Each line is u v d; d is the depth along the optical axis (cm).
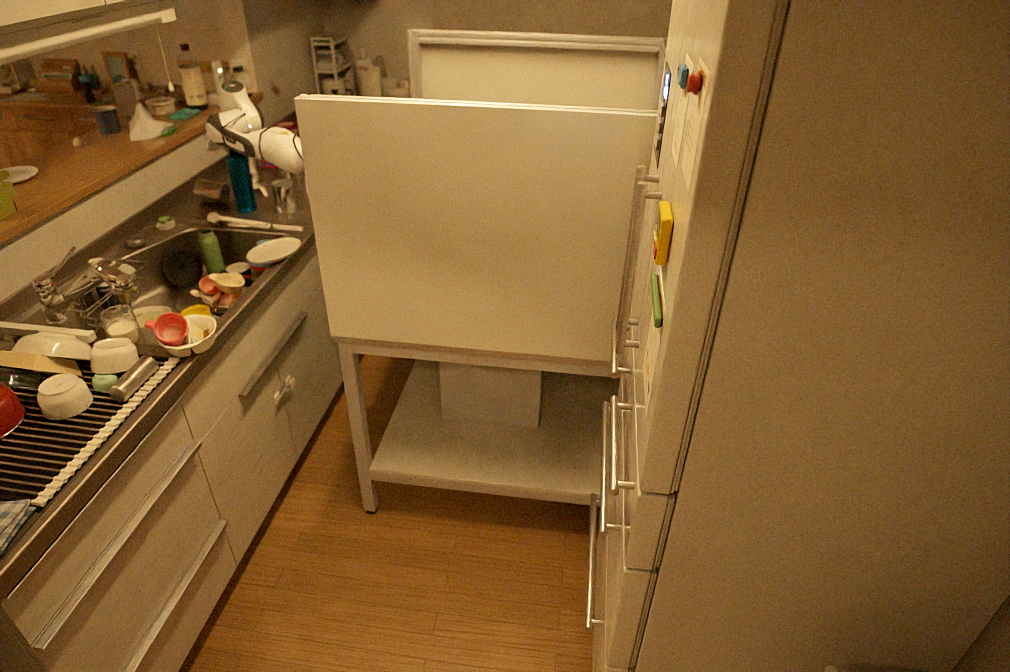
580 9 346.9
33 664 124.8
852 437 96.0
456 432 233.8
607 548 163.8
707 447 101.2
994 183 73.4
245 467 200.0
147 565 155.1
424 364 268.0
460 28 361.1
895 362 88.1
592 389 255.5
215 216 233.1
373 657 187.0
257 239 234.6
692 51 91.2
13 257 180.7
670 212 97.2
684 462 104.9
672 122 108.0
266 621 195.9
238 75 302.0
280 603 201.1
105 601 141.0
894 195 75.9
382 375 299.8
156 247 224.5
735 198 79.3
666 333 92.8
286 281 216.8
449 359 187.9
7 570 111.3
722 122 74.4
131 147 234.9
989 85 68.0
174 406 157.1
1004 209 74.8
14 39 140.9
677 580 119.6
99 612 139.3
